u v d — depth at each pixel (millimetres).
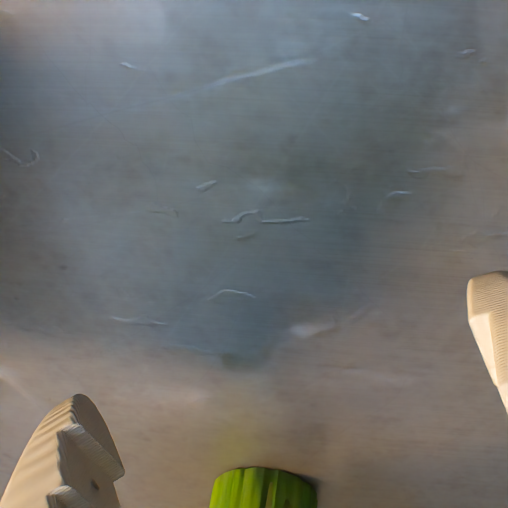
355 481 213
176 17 122
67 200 153
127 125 138
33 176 149
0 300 178
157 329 177
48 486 88
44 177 149
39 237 161
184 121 136
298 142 136
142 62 128
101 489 96
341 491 218
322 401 188
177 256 160
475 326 81
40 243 162
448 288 156
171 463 219
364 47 121
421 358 172
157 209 151
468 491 210
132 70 130
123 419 206
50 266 167
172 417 202
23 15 125
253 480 211
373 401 186
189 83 130
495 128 128
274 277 160
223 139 138
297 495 211
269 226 151
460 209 141
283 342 175
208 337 177
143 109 135
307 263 156
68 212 155
